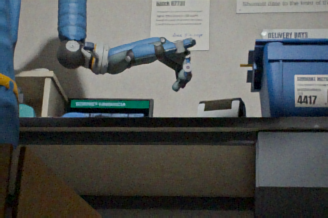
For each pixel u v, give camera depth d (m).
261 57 2.183
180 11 2.851
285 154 1.910
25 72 2.562
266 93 2.136
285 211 2.098
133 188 2.483
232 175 2.312
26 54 2.856
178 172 2.305
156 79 2.770
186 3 2.860
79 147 2.127
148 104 2.632
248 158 2.159
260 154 1.917
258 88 2.325
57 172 2.352
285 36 2.775
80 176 2.382
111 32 2.853
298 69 2.084
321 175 1.883
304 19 2.794
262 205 2.050
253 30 2.799
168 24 2.837
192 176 2.337
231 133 1.964
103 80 2.789
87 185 2.471
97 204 2.564
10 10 1.592
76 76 2.805
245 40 2.788
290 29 2.782
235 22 2.817
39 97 2.721
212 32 2.812
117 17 2.872
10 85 1.530
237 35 2.798
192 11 2.846
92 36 2.855
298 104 2.055
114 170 2.311
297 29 2.780
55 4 2.917
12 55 1.555
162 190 2.492
